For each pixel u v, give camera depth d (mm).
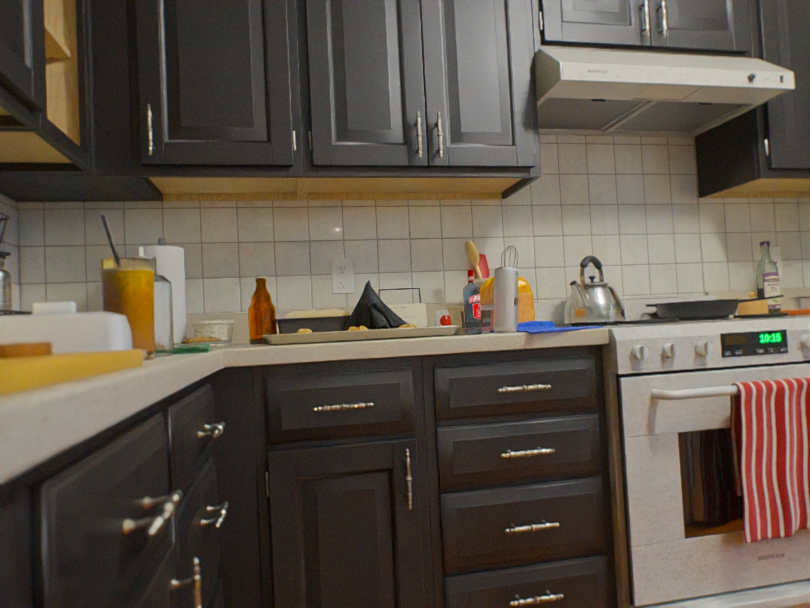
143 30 1550
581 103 1867
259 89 1611
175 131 1560
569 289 2115
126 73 1556
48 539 396
